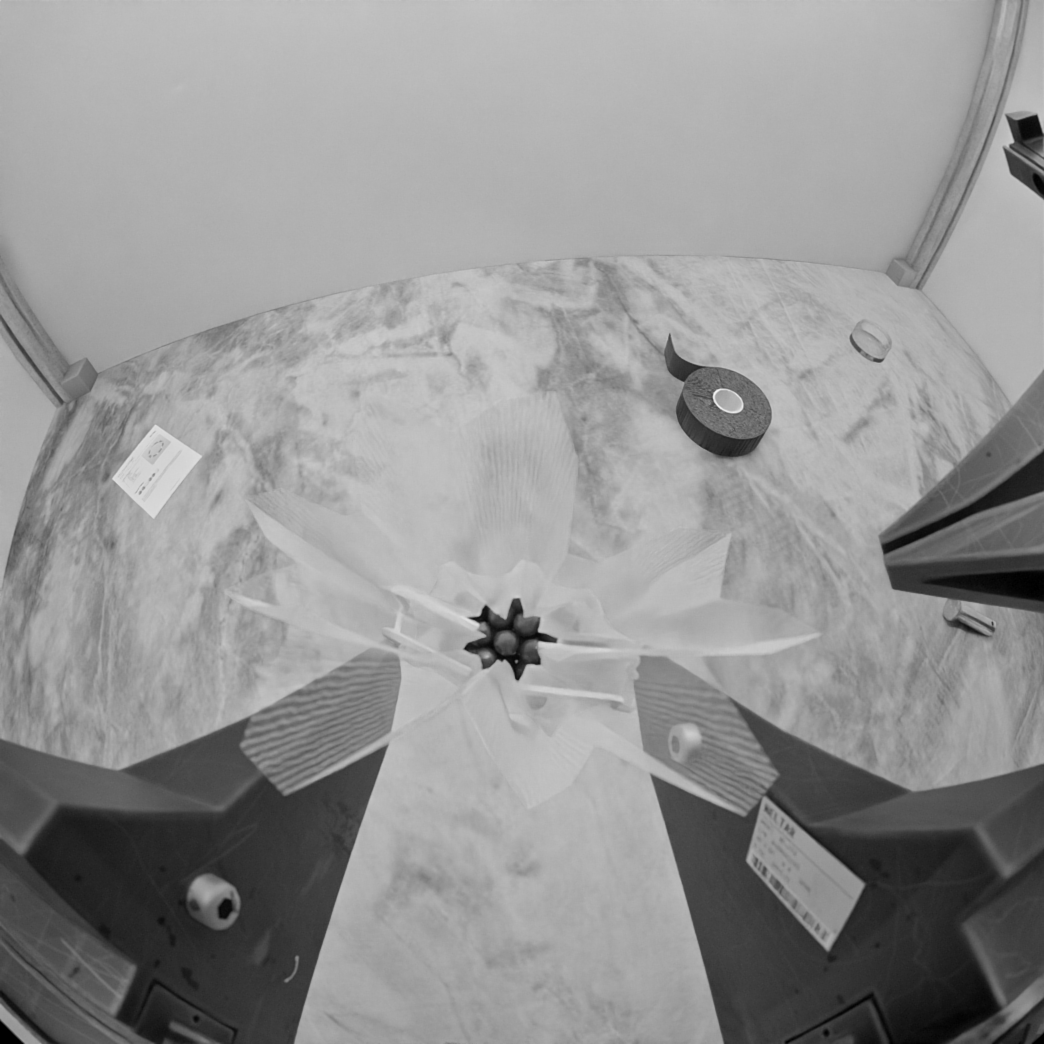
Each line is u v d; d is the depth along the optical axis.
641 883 0.230
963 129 0.327
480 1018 0.177
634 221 0.502
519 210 0.467
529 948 0.208
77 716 0.254
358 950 0.200
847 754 0.264
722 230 0.525
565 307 0.486
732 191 0.473
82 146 0.219
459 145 0.385
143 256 0.365
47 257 0.294
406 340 0.457
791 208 0.497
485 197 0.445
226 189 0.347
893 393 0.447
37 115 0.151
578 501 0.366
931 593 0.054
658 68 0.330
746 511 0.364
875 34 0.243
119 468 0.380
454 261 0.509
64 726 0.246
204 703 0.277
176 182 0.314
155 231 0.348
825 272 0.573
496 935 0.213
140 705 0.269
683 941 0.206
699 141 0.411
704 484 0.376
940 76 0.264
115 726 0.257
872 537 0.352
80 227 0.293
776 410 0.420
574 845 0.245
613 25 0.285
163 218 0.340
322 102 0.306
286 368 0.441
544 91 0.347
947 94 0.286
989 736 0.251
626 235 0.519
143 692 0.275
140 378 0.447
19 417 0.353
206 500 0.362
